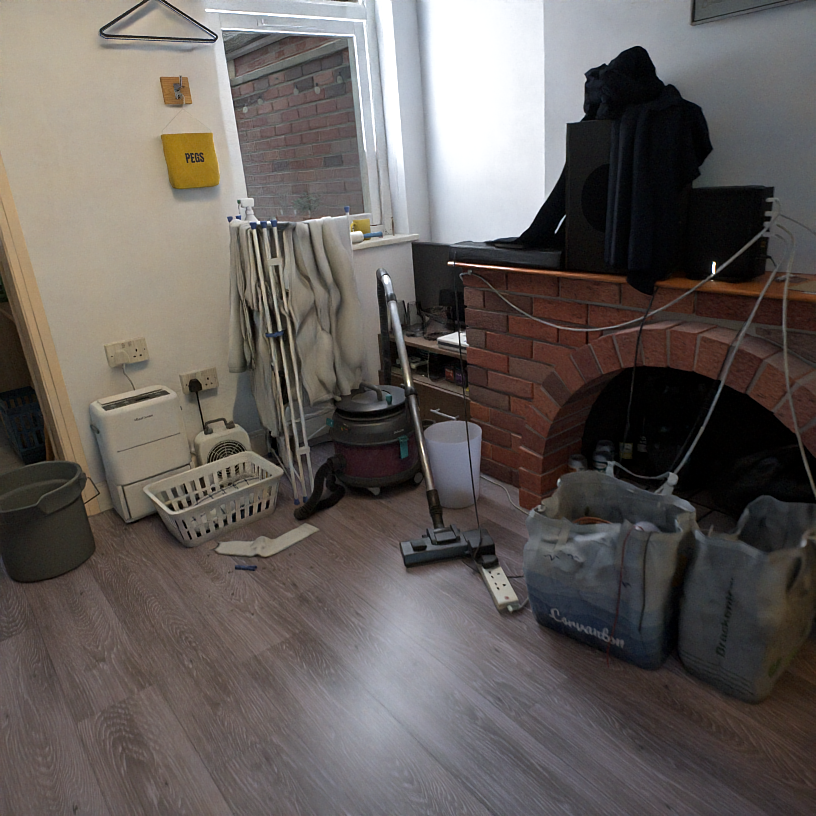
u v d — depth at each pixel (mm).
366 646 1718
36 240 2220
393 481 2414
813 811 1207
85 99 2214
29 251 2215
